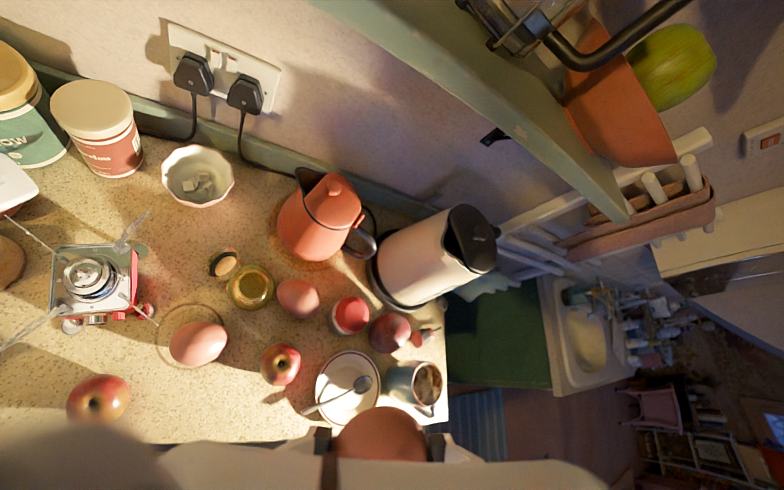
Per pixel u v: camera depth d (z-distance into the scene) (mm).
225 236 435
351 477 102
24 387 247
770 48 270
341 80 368
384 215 644
